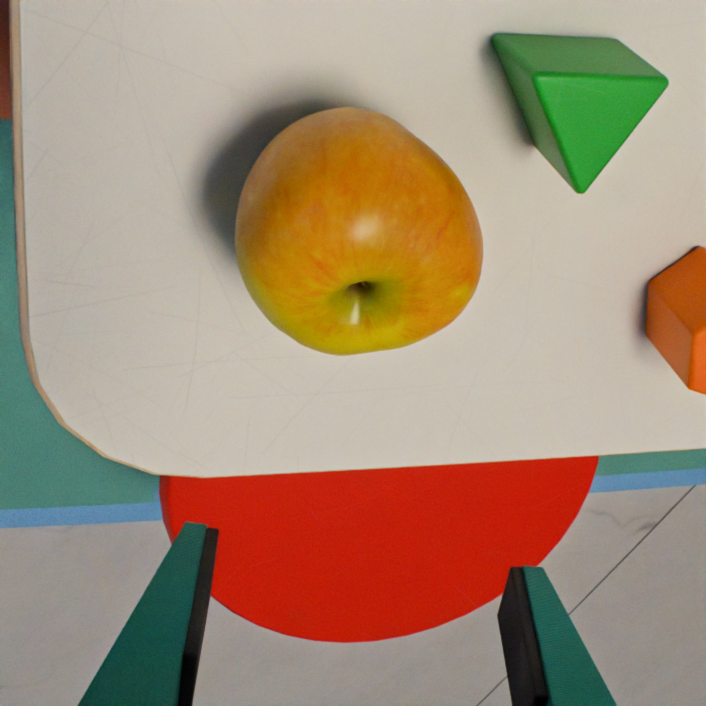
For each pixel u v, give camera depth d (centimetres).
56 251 36.6
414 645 122.3
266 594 74.2
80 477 102.1
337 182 30.7
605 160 34.7
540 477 74.0
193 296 38.4
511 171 38.5
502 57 35.5
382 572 75.3
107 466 102.1
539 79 32.9
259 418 41.4
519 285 40.9
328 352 34.2
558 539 77.1
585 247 40.7
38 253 36.5
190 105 35.1
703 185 40.4
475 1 35.3
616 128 34.2
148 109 34.9
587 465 74.3
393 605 77.0
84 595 109.7
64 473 101.5
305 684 122.0
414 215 31.1
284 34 34.6
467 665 125.7
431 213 31.4
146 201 36.4
